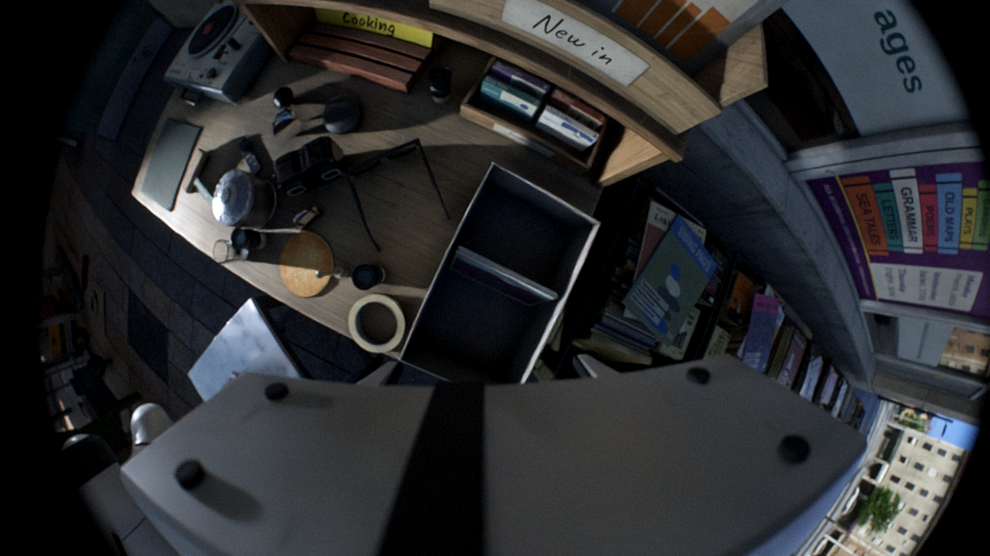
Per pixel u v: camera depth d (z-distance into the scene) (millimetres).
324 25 364
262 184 371
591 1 244
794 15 317
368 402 51
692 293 675
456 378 421
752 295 817
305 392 51
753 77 174
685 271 665
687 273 666
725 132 785
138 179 291
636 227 681
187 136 333
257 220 381
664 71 220
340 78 424
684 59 268
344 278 465
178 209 353
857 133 474
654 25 242
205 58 261
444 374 413
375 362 1029
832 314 1331
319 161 355
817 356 993
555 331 756
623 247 699
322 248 449
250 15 211
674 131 302
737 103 779
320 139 351
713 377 55
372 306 480
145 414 184
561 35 232
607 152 527
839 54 299
